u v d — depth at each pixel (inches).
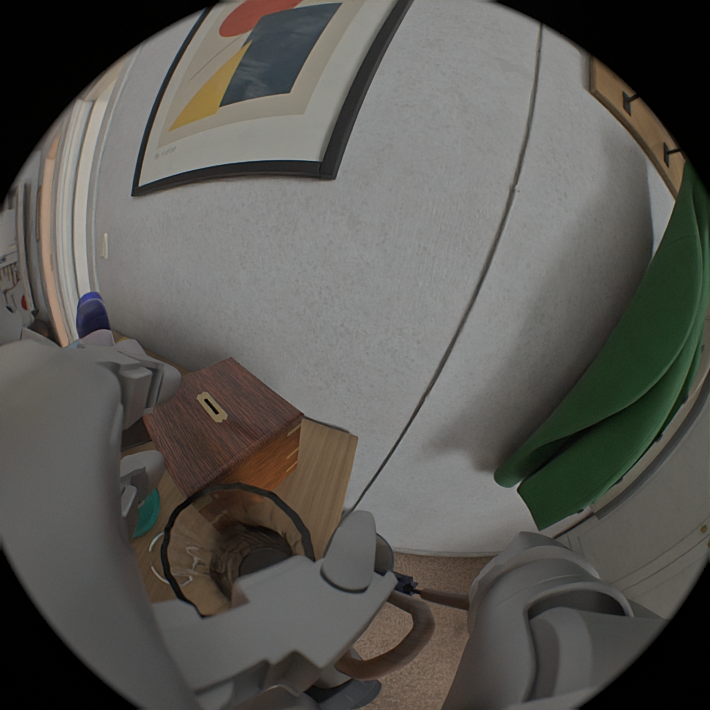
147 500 6.36
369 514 3.22
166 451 5.40
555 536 27.81
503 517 21.68
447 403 13.41
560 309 8.63
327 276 10.55
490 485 17.71
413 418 14.31
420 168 6.82
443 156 6.21
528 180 5.60
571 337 9.19
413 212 8.14
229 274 11.13
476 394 12.67
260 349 13.70
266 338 13.17
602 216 4.67
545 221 6.49
